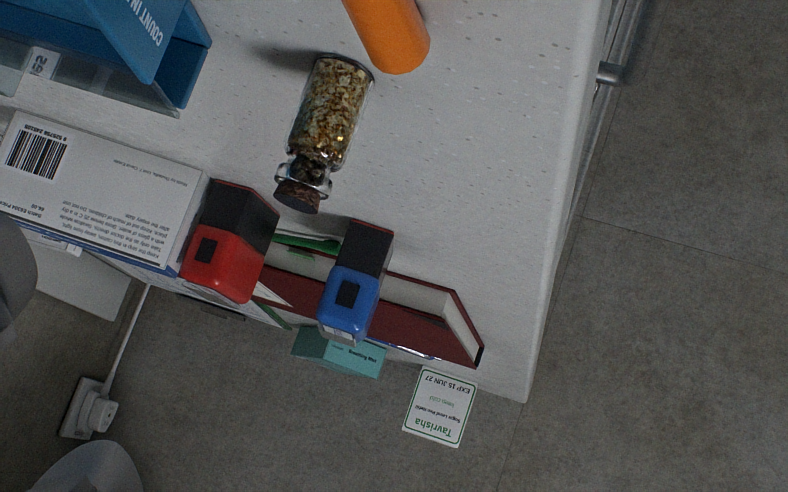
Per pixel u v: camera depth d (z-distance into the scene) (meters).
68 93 0.461
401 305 0.628
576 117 0.292
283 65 0.327
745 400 1.265
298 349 1.165
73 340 1.252
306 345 1.144
